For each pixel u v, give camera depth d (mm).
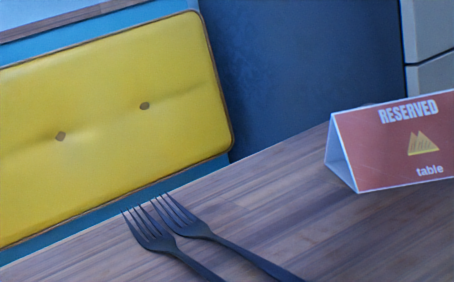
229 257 326
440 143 351
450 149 349
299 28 828
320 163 423
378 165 359
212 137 971
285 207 368
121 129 902
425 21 653
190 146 953
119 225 412
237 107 1066
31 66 839
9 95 824
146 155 921
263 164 452
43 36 912
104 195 897
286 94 911
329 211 347
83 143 885
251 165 457
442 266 265
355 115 370
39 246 928
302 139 484
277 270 286
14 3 919
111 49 887
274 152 472
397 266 274
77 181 881
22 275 376
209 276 297
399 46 673
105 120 896
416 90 674
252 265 311
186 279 315
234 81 1044
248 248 330
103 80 883
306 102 870
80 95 871
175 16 944
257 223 357
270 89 947
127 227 405
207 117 964
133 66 901
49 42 917
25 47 901
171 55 928
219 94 985
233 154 1142
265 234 341
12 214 837
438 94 358
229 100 1085
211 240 352
